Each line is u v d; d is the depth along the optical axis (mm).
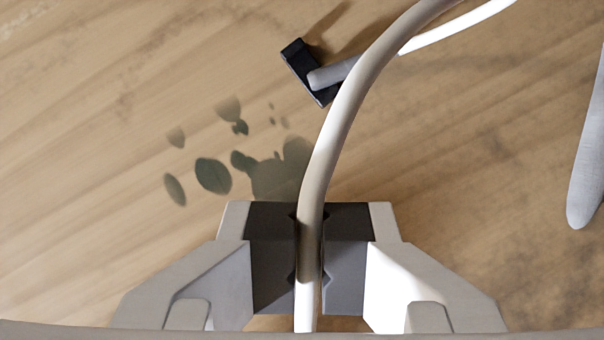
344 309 97
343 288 95
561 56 227
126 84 233
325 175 96
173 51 232
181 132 232
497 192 227
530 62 228
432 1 109
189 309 72
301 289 105
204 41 232
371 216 98
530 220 227
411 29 104
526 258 226
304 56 227
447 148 228
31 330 57
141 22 233
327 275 97
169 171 232
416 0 230
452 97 229
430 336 58
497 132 228
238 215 98
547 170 227
